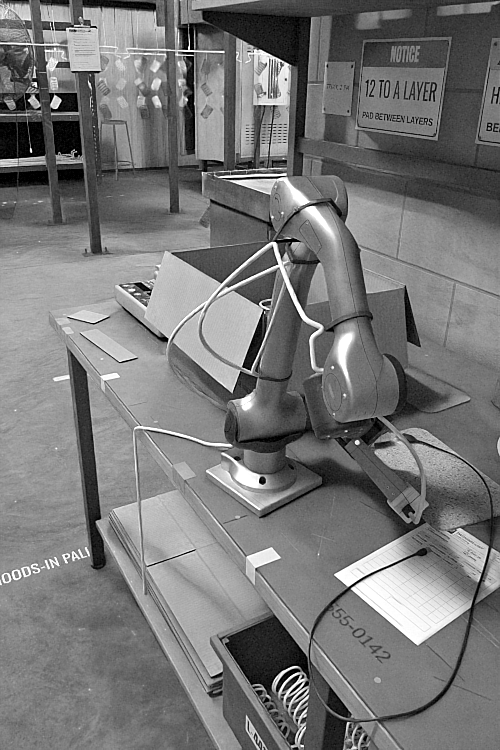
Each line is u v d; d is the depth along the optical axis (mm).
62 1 8338
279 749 1092
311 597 798
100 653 1749
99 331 1567
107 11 8652
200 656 1456
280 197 709
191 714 1590
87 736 1532
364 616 772
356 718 687
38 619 1852
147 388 1305
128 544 1811
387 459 1077
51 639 1788
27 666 1706
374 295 1117
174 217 6809
